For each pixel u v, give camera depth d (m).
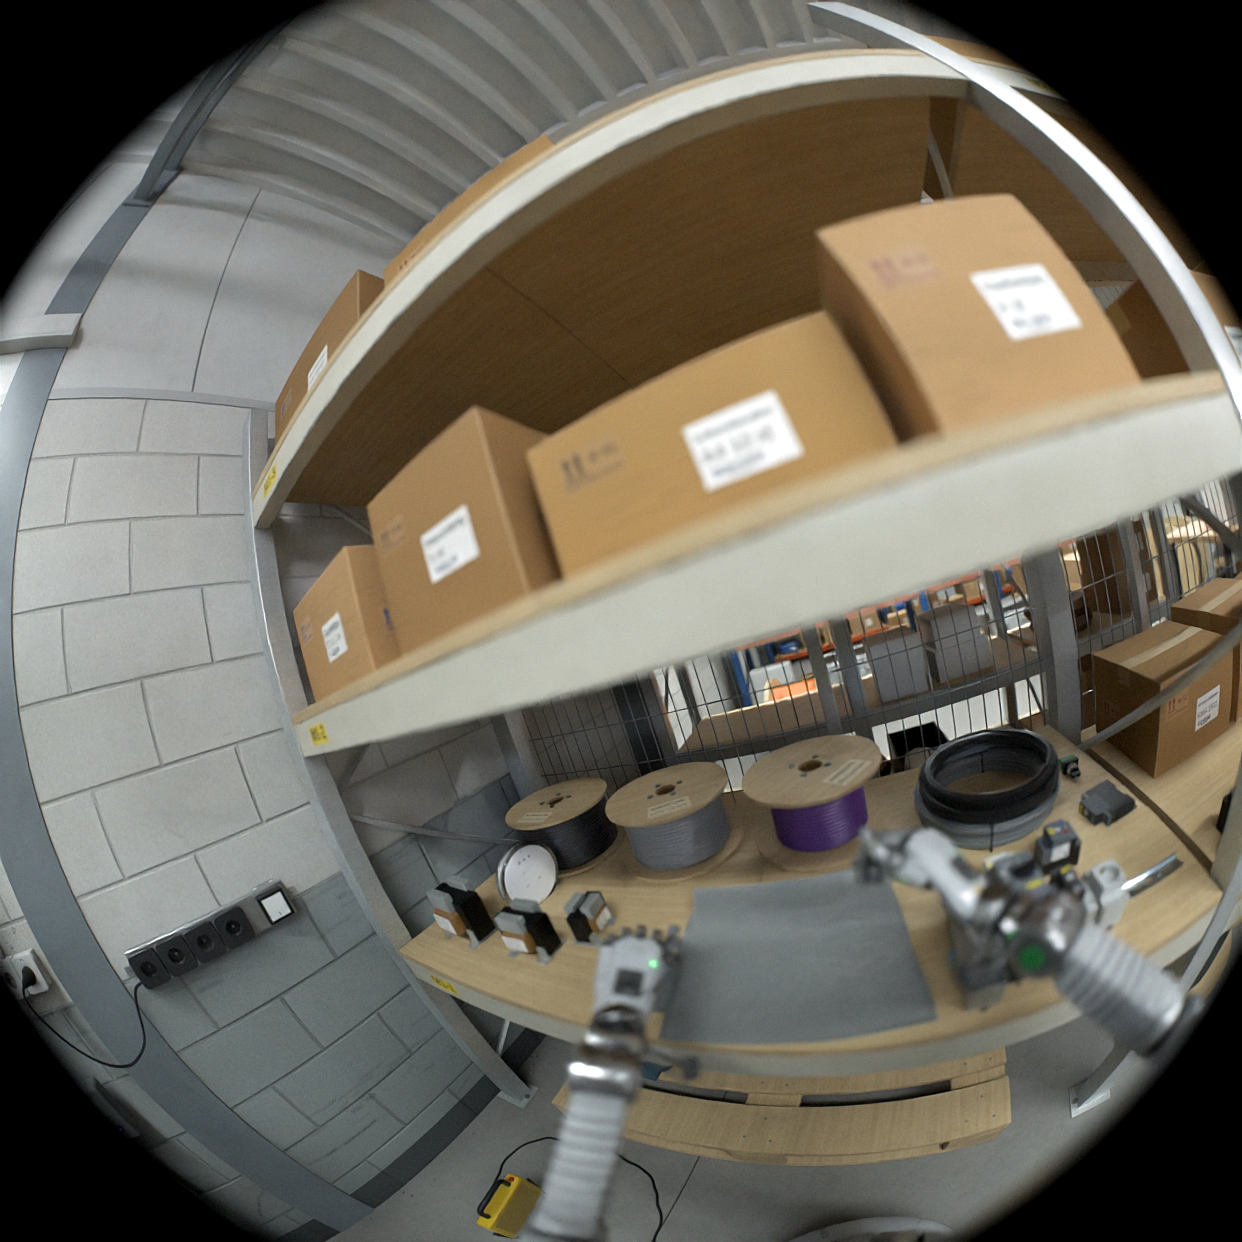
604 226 0.436
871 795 0.829
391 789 1.021
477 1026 0.891
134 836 0.385
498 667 0.411
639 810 0.901
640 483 0.430
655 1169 0.448
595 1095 0.224
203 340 0.635
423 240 0.497
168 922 0.371
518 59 0.505
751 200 0.404
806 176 0.339
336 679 0.699
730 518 0.287
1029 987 0.202
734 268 0.581
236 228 0.608
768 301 0.698
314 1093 0.395
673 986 0.505
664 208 0.415
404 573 0.590
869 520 0.244
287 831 0.723
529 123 0.968
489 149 1.069
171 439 0.591
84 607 0.380
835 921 0.517
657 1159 0.483
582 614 0.356
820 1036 0.320
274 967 0.535
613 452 0.437
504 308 0.566
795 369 0.342
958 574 0.220
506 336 0.642
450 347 0.614
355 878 0.747
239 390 0.781
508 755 1.389
